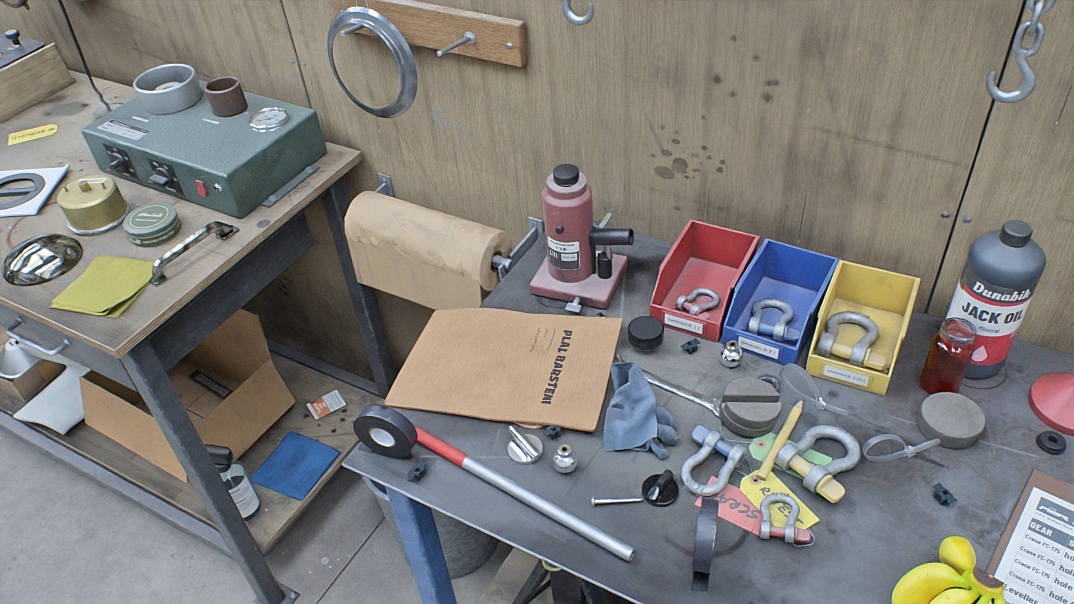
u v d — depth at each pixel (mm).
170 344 1511
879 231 1232
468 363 1229
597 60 1289
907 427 1107
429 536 1257
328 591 1969
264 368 1985
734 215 1342
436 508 1066
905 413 1124
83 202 1502
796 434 1111
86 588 2016
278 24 1588
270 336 2398
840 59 1104
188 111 1647
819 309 1234
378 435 1116
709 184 1329
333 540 2067
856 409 1134
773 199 1288
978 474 1049
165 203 1534
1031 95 1017
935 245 1202
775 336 1211
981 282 1062
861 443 1093
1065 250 1113
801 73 1142
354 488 2175
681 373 1201
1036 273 1036
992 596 838
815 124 1178
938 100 1075
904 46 1054
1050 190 1075
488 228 1521
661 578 975
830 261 1249
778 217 1303
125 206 1568
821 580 961
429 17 1375
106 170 1672
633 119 1324
